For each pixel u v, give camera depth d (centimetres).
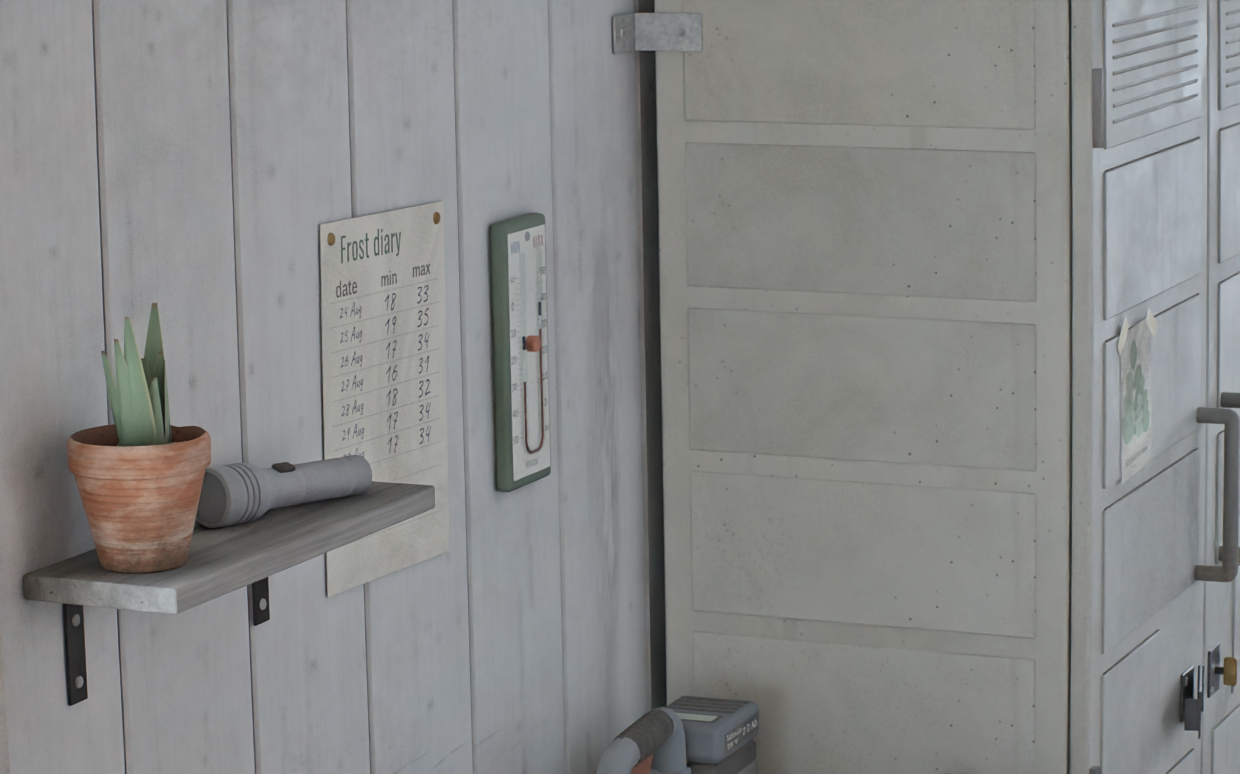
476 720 309.4
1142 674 338.1
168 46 257.8
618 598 335.4
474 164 303.5
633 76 332.2
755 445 333.1
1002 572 324.7
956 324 322.8
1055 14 314.3
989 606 325.8
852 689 333.0
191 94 261.1
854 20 322.1
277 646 277.1
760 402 332.2
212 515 257.6
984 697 327.5
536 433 313.5
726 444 334.4
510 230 306.8
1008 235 319.3
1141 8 326.3
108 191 251.6
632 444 336.4
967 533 325.6
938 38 319.0
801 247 327.9
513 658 315.5
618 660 336.1
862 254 325.5
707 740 319.0
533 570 318.3
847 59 323.0
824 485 330.8
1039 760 326.4
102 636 253.9
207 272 264.6
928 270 323.1
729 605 336.9
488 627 310.6
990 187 319.3
